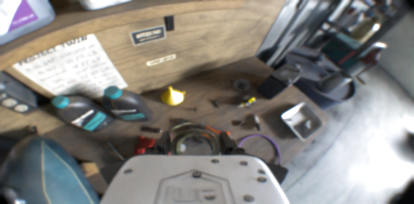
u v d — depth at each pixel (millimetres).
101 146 417
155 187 63
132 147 431
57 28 112
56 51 227
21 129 312
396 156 1227
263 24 534
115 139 439
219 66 691
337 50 1223
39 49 109
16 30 91
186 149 447
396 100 2048
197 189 64
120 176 70
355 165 1186
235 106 565
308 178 1116
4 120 244
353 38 729
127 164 83
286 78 496
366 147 1337
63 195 179
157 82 546
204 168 83
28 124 321
